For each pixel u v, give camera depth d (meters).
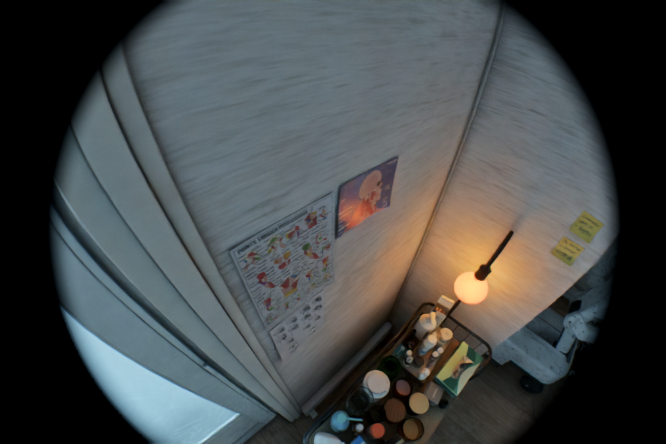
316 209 0.451
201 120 0.237
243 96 0.253
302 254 0.500
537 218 0.755
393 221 0.776
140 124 0.191
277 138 0.314
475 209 0.914
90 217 0.195
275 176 0.345
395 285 1.337
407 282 1.444
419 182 0.753
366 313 1.212
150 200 0.223
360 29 0.304
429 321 1.072
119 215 0.215
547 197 0.703
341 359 1.432
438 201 1.007
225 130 0.260
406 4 0.329
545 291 0.839
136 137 0.194
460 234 1.018
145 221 0.230
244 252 0.378
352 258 0.704
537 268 0.828
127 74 0.163
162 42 0.175
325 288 0.684
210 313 0.372
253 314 0.497
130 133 0.189
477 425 1.450
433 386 1.021
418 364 1.057
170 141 0.226
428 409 1.004
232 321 0.441
